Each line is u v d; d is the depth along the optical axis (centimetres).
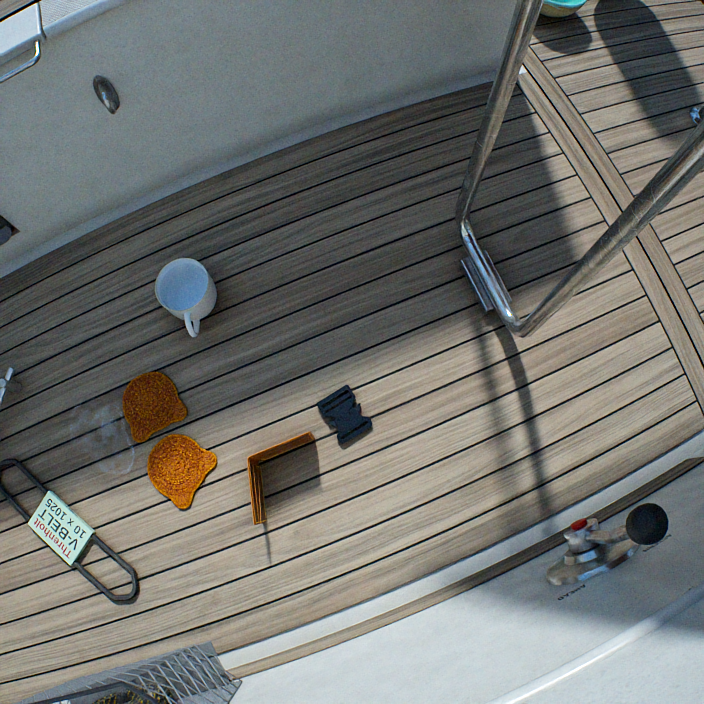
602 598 45.6
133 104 73.9
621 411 83.5
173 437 84.5
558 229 91.0
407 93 98.7
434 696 41.2
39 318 90.5
